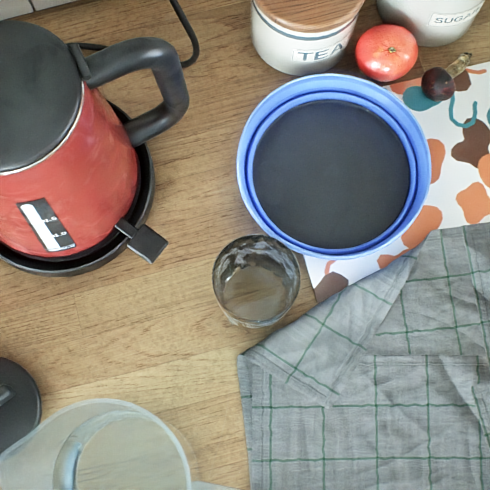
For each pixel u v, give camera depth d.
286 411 0.733
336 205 0.772
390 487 0.713
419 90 0.805
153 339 0.750
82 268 0.744
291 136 0.788
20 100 0.564
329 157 0.781
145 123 0.725
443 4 0.733
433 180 0.783
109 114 0.656
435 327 0.749
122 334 0.751
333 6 0.710
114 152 0.665
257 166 0.782
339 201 0.772
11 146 0.558
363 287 0.748
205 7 0.828
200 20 0.824
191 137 0.795
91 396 0.738
